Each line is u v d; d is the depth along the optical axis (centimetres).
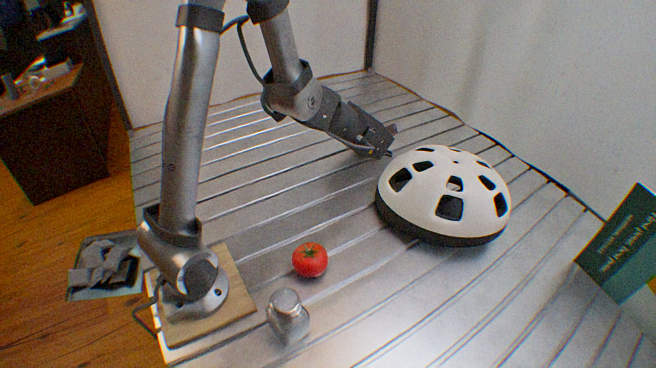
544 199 61.5
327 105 48.8
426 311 43.3
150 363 106.3
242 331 41.2
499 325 40.5
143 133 82.4
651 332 33.3
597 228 54.1
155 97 82.1
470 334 41.0
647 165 43.9
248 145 76.4
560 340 37.1
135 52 71.6
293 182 65.7
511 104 71.5
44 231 156.3
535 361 35.3
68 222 163.2
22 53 296.0
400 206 51.5
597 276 43.5
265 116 87.7
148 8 66.8
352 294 45.9
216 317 41.6
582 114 54.7
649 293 33.7
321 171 68.5
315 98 43.9
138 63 73.8
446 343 39.2
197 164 32.9
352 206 60.3
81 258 140.8
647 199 32.8
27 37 289.2
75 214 168.7
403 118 87.4
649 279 33.7
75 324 114.5
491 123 79.2
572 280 45.0
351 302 44.9
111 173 200.7
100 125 202.7
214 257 37.2
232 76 92.4
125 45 69.0
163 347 38.3
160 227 33.9
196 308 40.8
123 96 77.5
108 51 67.8
